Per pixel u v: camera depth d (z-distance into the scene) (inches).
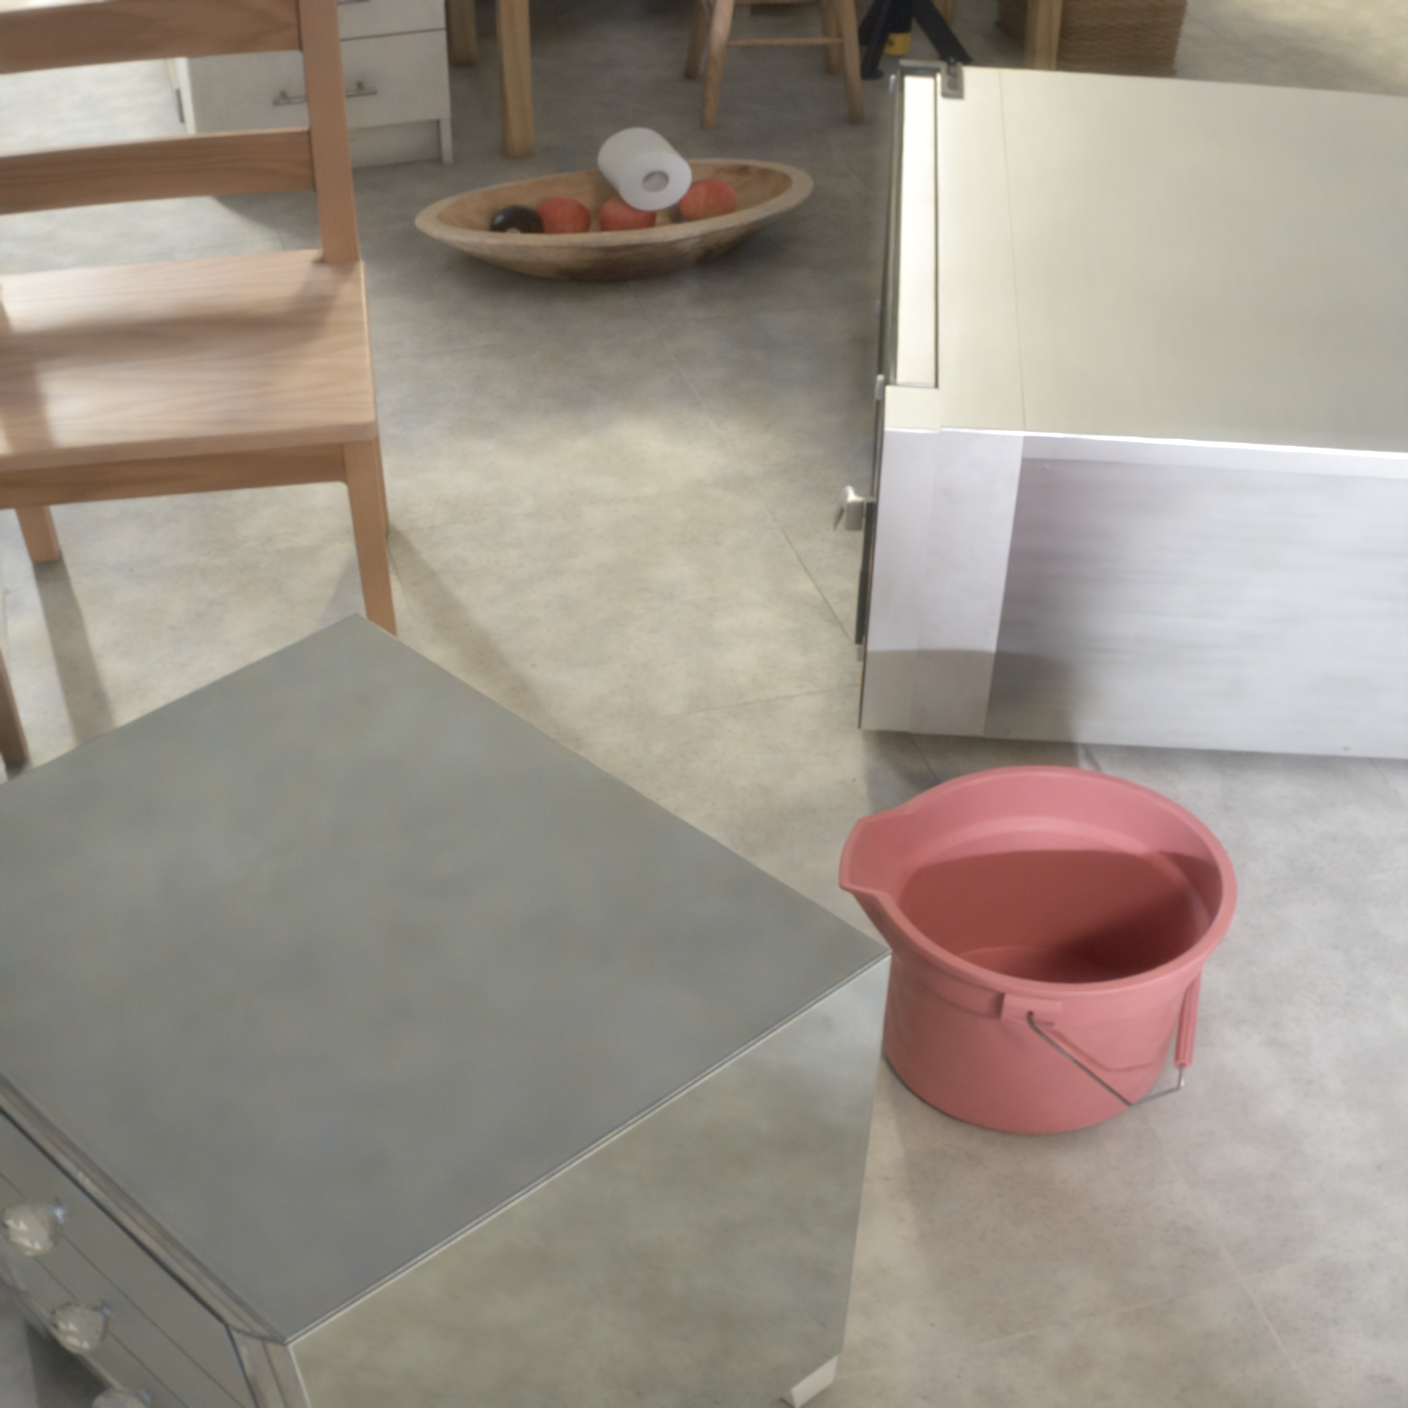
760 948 51.28
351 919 51.85
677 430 112.85
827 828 88.65
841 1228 59.43
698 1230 52.78
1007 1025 71.29
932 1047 74.36
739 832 88.40
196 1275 44.32
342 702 58.41
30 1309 65.31
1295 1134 75.81
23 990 49.71
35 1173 51.15
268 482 82.71
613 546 104.39
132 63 154.43
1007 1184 74.08
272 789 55.56
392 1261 43.83
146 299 88.81
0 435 80.22
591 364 118.24
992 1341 68.79
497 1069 48.14
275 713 58.00
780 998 50.00
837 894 85.58
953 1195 73.69
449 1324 46.52
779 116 145.85
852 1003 51.43
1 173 87.22
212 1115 46.86
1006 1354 68.38
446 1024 49.20
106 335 86.36
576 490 108.24
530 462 110.27
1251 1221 72.70
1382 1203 73.23
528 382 116.65
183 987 49.94
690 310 123.27
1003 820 78.30
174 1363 52.47
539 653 97.67
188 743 56.96
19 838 53.90
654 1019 49.43
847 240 130.68
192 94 129.76
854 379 117.26
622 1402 55.90
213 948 50.97
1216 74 154.30
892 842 76.05
